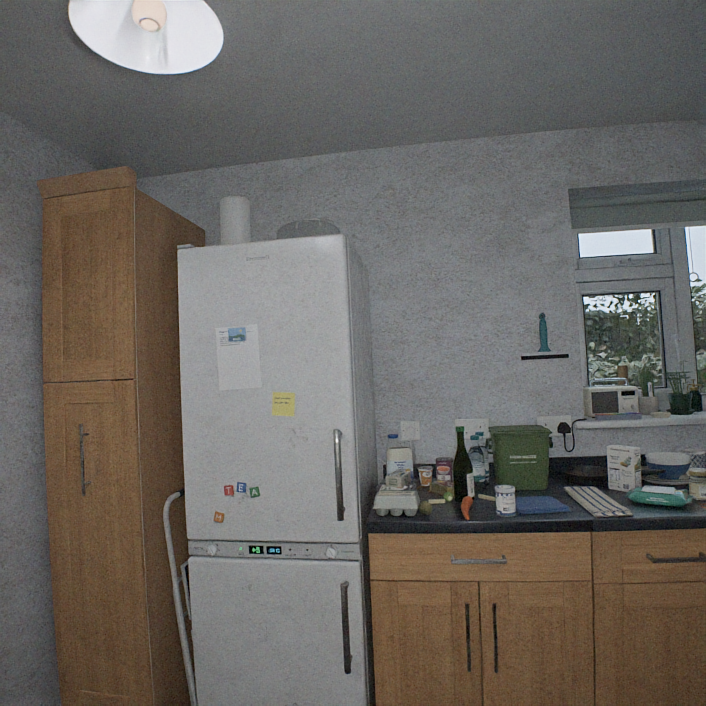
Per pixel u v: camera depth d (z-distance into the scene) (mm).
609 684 1398
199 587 1564
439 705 1480
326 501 1508
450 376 2099
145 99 1690
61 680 1690
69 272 1747
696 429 1931
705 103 1839
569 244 2041
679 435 1941
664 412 1998
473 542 1481
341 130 2008
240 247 1585
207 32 904
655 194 2071
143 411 1725
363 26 1380
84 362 1717
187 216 2325
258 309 1567
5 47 1347
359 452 1600
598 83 1704
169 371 1920
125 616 1656
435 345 2115
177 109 1772
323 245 1541
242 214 1794
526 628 1449
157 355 1838
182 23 915
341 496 1443
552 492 1734
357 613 1479
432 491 1835
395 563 1516
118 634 1663
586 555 1426
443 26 1391
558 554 1439
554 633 1435
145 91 1641
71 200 1753
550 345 2038
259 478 1545
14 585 1636
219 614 1550
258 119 1883
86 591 1689
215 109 1790
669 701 1372
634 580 1401
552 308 2042
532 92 1761
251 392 1560
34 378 1803
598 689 1403
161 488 1810
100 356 1712
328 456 1512
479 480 1791
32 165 1827
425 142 2149
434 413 2104
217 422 1575
